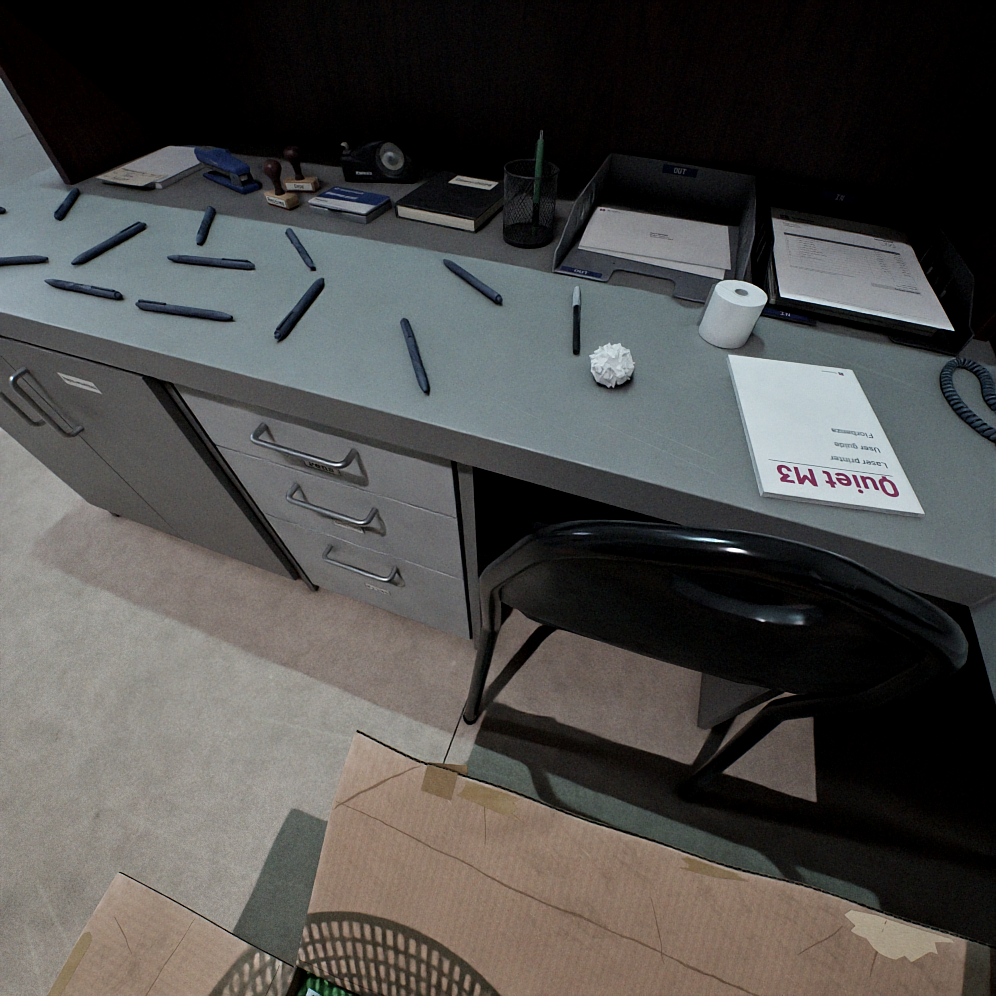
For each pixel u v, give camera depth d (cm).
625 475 42.1
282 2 78.0
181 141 100.5
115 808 84.7
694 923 38.1
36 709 94.9
